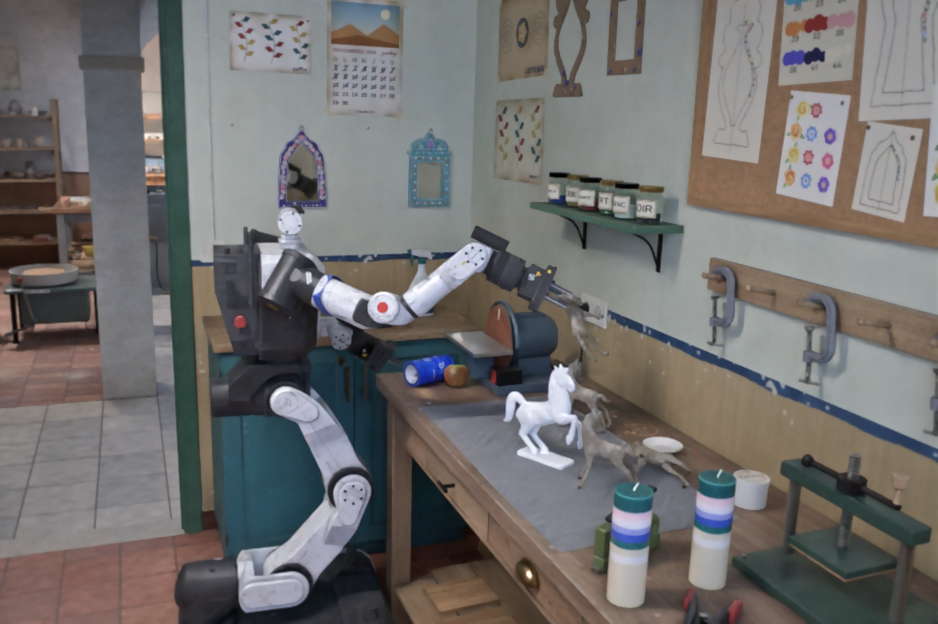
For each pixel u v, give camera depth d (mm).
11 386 5215
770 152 1898
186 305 3276
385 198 3483
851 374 1732
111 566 3205
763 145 1918
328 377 3098
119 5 4617
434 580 2858
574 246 2798
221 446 3025
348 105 3348
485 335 2692
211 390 2417
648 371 2429
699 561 1509
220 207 3256
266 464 3080
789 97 1834
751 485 1816
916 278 1573
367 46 3325
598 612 1440
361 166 3419
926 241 1523
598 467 2032
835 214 1731
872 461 1691
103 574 3148
